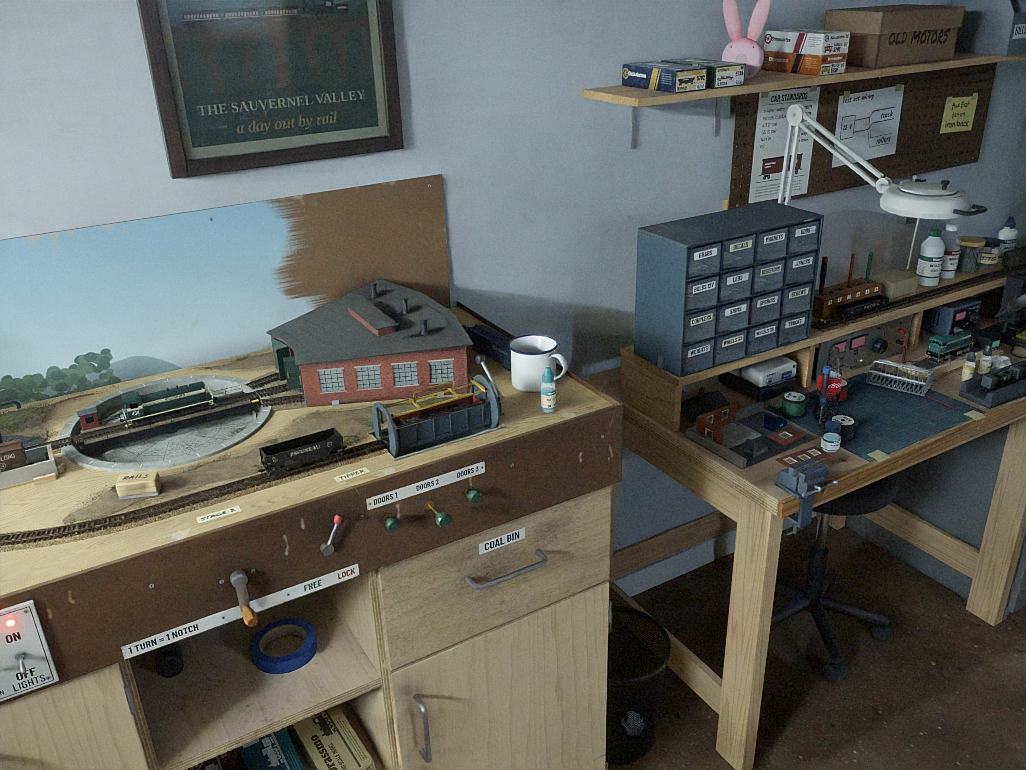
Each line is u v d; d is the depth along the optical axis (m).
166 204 1.614
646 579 2.694
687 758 2.141
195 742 1.387
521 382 1.585
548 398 1.503
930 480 2.644
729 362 2.007
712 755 2.147
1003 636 2.489
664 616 2.604
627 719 2.202
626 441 2.192
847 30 2.201
